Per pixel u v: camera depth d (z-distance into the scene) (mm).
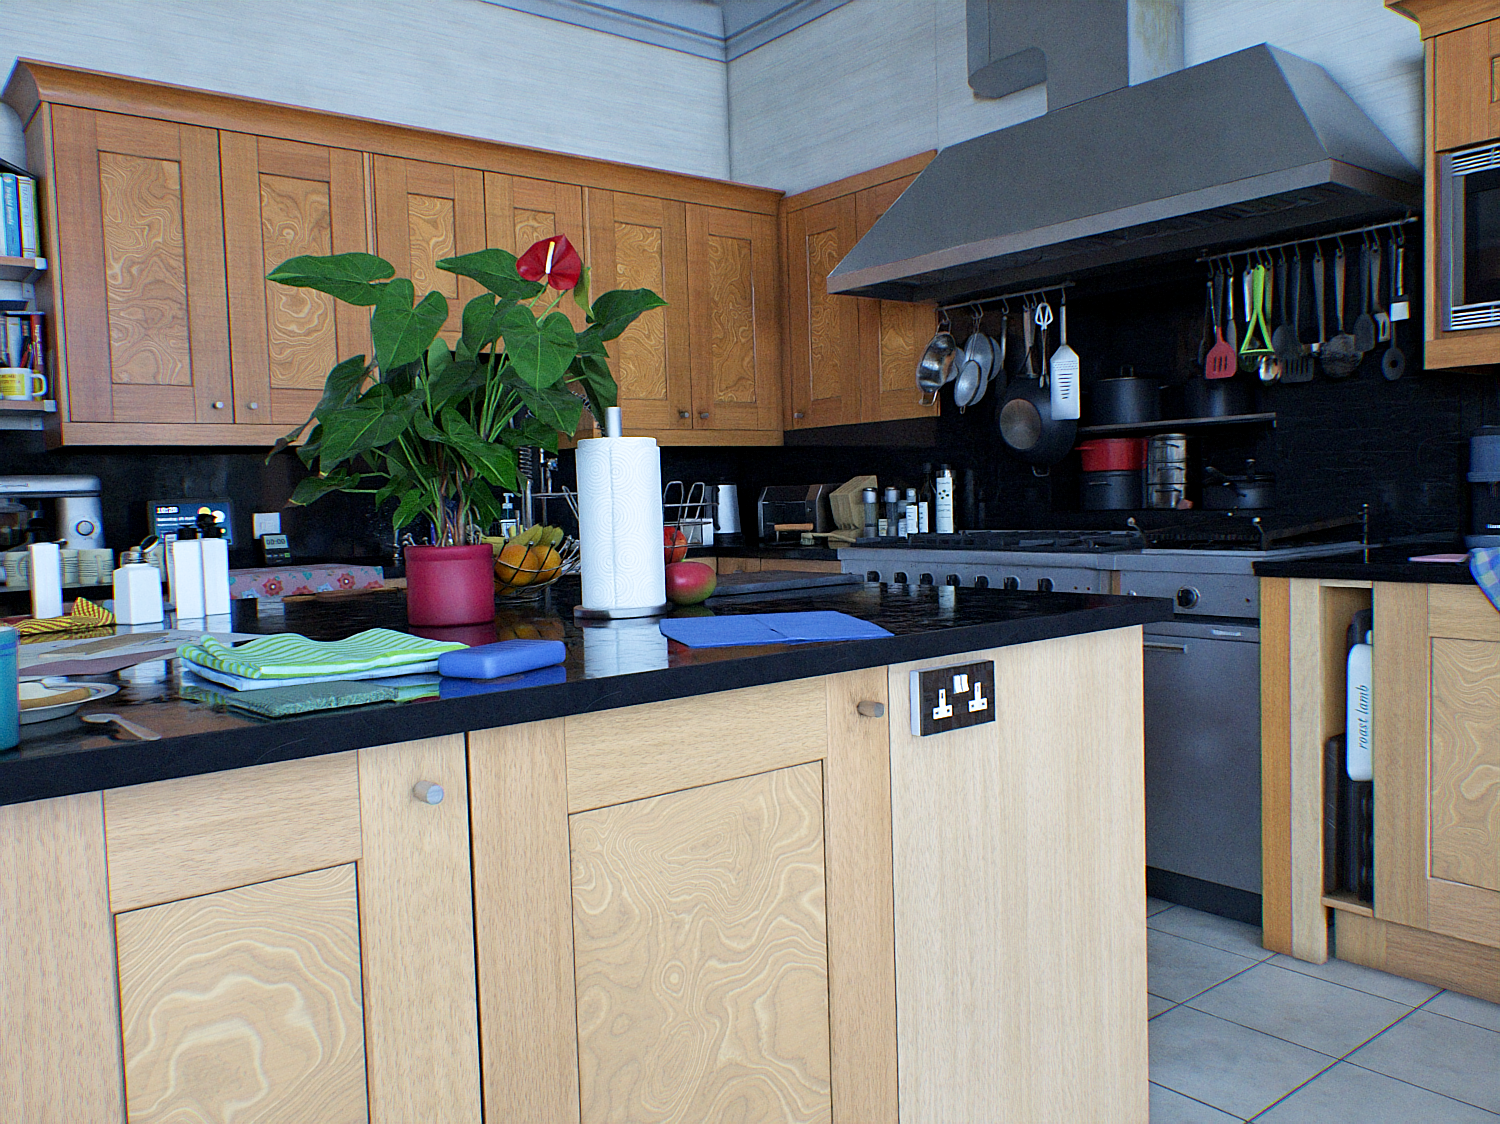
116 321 3472
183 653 1388
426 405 1953
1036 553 3289
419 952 1177
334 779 1121
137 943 1026
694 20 5082
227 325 3655
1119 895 1915
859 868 1552
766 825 1461
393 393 1891
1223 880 2928
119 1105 1013
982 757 1698
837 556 3920
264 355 3726
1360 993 2535
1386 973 2632
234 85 3974
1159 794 3054
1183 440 3732
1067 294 3901
